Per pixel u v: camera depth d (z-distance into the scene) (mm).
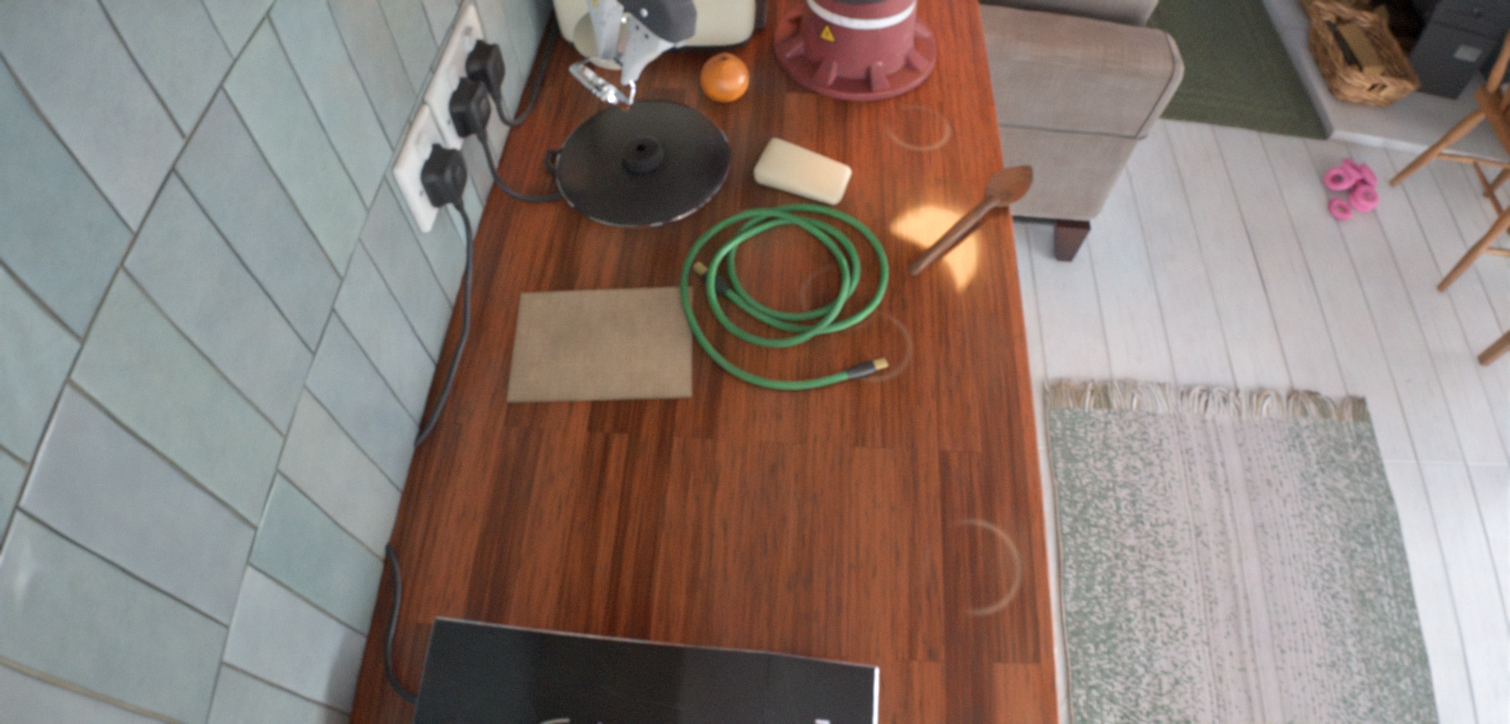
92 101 344
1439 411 1824
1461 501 1702
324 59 563
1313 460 1751
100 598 368
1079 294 1980
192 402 448
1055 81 1490
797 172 928
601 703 602
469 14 803
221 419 478
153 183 399
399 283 726
